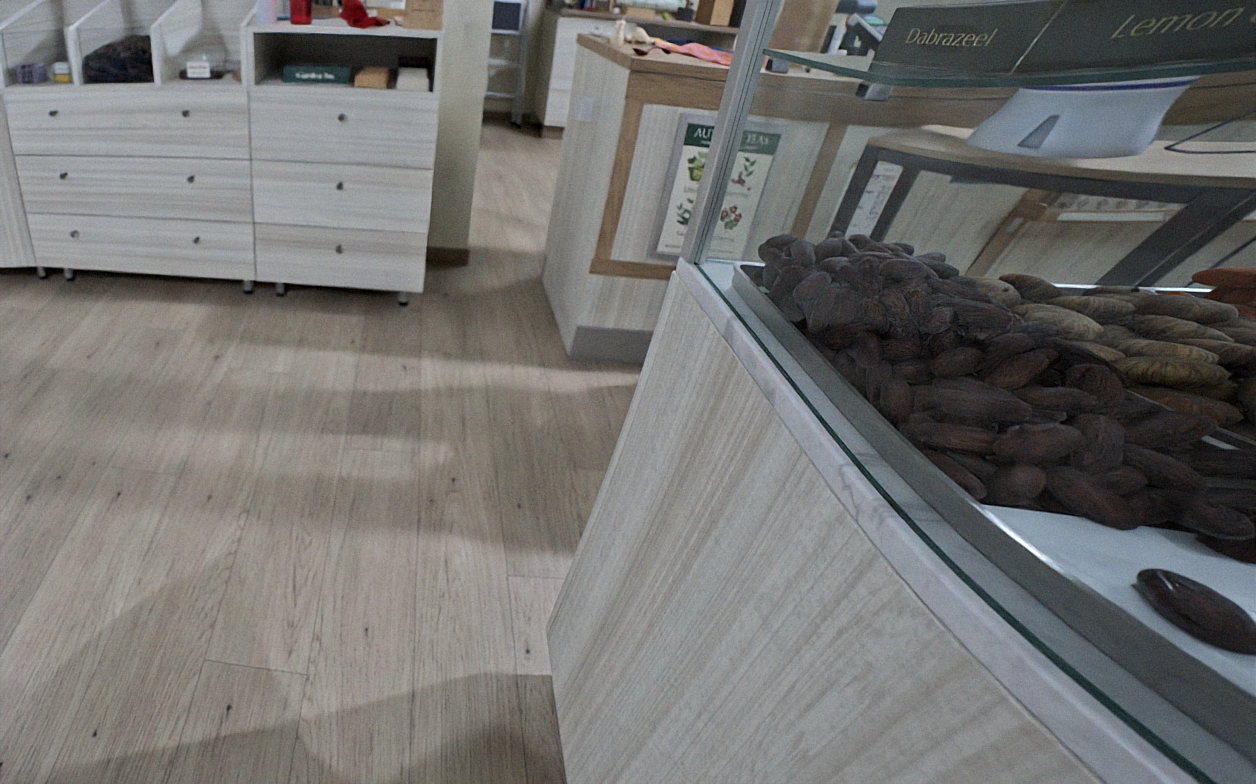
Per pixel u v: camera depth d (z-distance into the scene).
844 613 0.351
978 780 0.279
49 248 2.127
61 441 1.548
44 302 2.164
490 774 0.891
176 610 1.147
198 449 1.547
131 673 1.026
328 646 1.094
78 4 2.095
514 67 4.530
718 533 0.510
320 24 1.718
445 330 2.059
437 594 1.196
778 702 0.400
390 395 1.756
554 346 1.986
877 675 0.325
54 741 0.912
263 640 1.100
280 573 1.235
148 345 1.944
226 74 1.902
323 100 1.768
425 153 1.814
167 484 1.439
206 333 2.013
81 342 1.948
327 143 1.833
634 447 0.733
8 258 2.148
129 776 0.875
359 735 0.948
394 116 1.769
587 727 0.752
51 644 1.062
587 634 0.808
